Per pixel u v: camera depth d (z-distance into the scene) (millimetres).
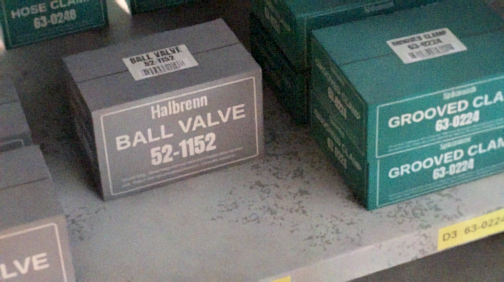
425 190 1051
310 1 1107
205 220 1039
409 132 994
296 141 1130
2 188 925
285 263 989
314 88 1088
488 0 1336
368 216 1034
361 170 1028
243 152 1096
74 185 1088
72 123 1124
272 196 1063
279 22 1136
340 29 1062
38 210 901
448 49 1026
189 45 1089
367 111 967
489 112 1013
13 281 914
